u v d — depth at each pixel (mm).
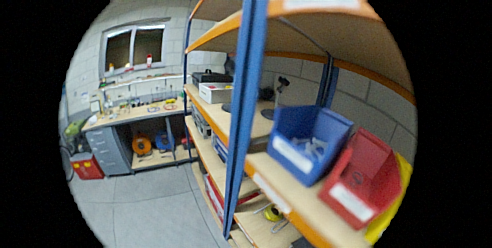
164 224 871
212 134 851
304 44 379
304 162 215
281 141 263
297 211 177
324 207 167
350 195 125
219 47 835
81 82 634
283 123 301
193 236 846
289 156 247
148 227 760
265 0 145
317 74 528
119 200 863
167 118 1294
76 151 633
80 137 661
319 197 185
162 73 1495
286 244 323
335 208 149
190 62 1638
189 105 1465
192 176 1580
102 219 473
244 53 239
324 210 161
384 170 140
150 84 1464
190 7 1152
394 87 168
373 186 160
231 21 260
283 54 657
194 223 986
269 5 147
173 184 1389
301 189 214
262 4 155
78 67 471
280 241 341
